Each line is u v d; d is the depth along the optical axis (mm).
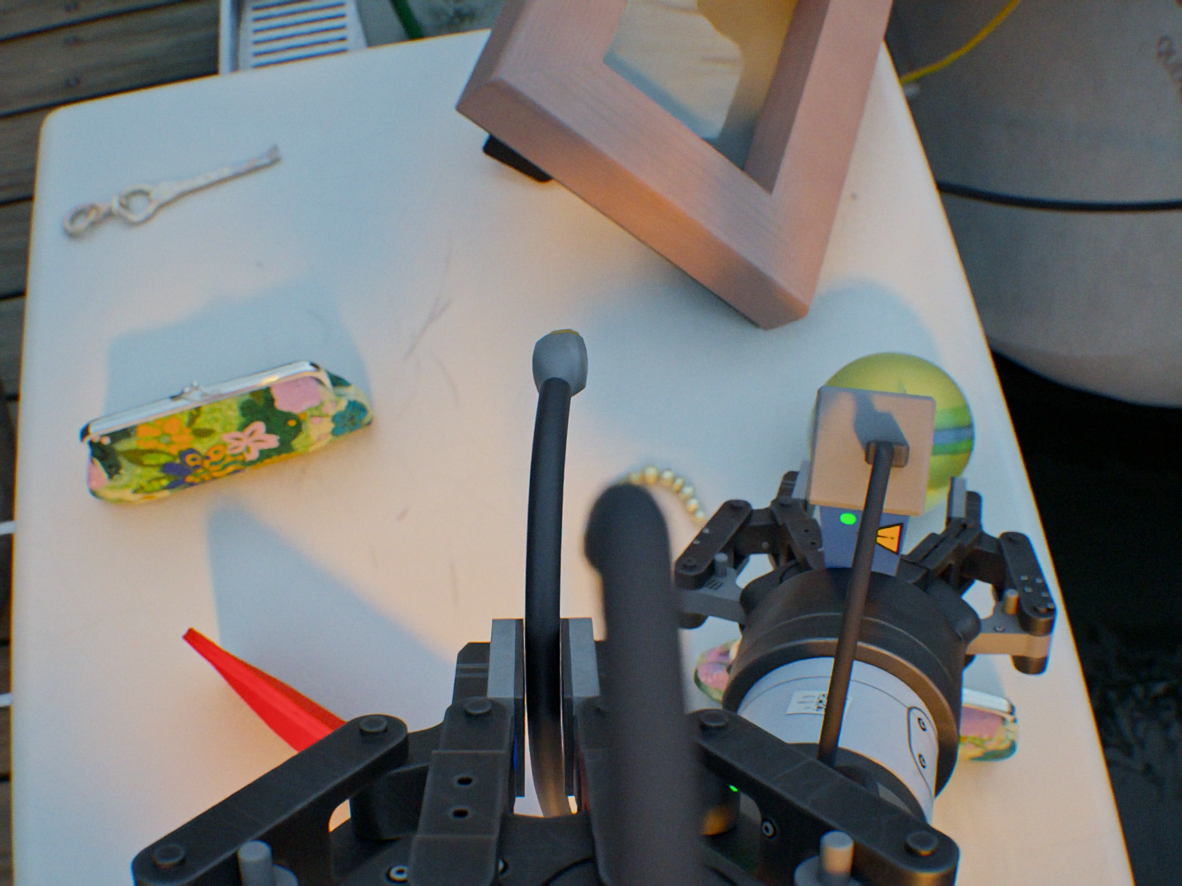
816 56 671
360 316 689
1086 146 1992
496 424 659
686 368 666
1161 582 2292
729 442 648
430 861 174
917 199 700
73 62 1573
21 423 681
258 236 715
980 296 2242
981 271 2240
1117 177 1929
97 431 590
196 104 757
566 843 192
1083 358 2005
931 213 698
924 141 2394
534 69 562
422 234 708
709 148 615
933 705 370
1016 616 434
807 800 201
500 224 708
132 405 676
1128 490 2369
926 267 682
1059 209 1465
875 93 731
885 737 344
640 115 593
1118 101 1922
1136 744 2177
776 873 207
